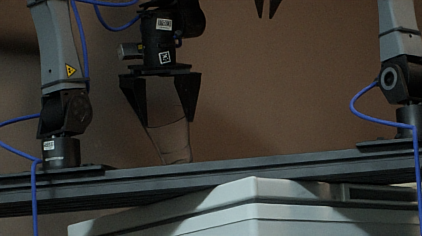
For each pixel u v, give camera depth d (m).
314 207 2.004
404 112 2.021
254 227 1.922
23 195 2.014
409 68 2.030
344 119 2.950
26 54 2.404
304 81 2.880
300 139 2.848
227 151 2.702
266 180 1.941
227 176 1.984
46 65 2.105
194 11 2.357
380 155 1.965
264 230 1.932
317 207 2.009
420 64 2.066
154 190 1.995
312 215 1.999
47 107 2.101
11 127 2.362
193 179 1.989
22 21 2.407
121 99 2.536
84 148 2.463
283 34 2.855
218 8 2.737
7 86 2.368
